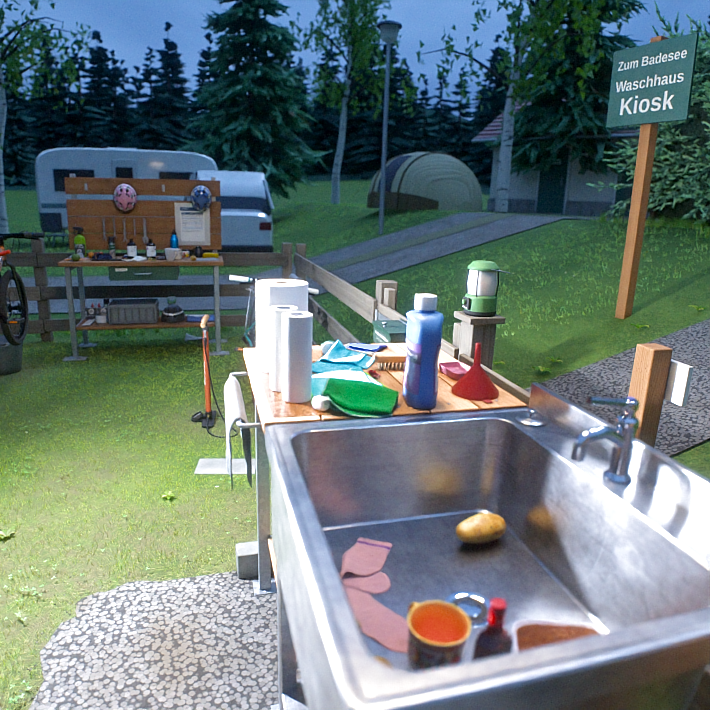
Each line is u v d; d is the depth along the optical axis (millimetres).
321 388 1298
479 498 1258
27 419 3294
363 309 3042
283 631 1225
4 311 3400
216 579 1962
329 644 571
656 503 870
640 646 572
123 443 3029
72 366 4360
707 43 5916
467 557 1090
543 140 17802
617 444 921
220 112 19616
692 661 593
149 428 3241
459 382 1372
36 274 4887
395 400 1252
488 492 1252
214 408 3590
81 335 5279
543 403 1228
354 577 1015
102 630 1693
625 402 907
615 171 16642
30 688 1436
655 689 657
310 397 1290
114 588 1889
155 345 5054
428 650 767
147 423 3312
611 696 636
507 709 534
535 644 821
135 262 4478
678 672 592
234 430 3244
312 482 1148
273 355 1322
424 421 1186
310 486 1147
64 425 3232
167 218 4878
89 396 3705
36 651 1593
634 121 3576
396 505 1209
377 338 2429
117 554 2075
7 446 2926
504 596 980
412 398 1260
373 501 1193
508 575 1038
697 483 829
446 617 840
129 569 1993
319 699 669
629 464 934
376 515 1202
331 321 3833
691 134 6239
